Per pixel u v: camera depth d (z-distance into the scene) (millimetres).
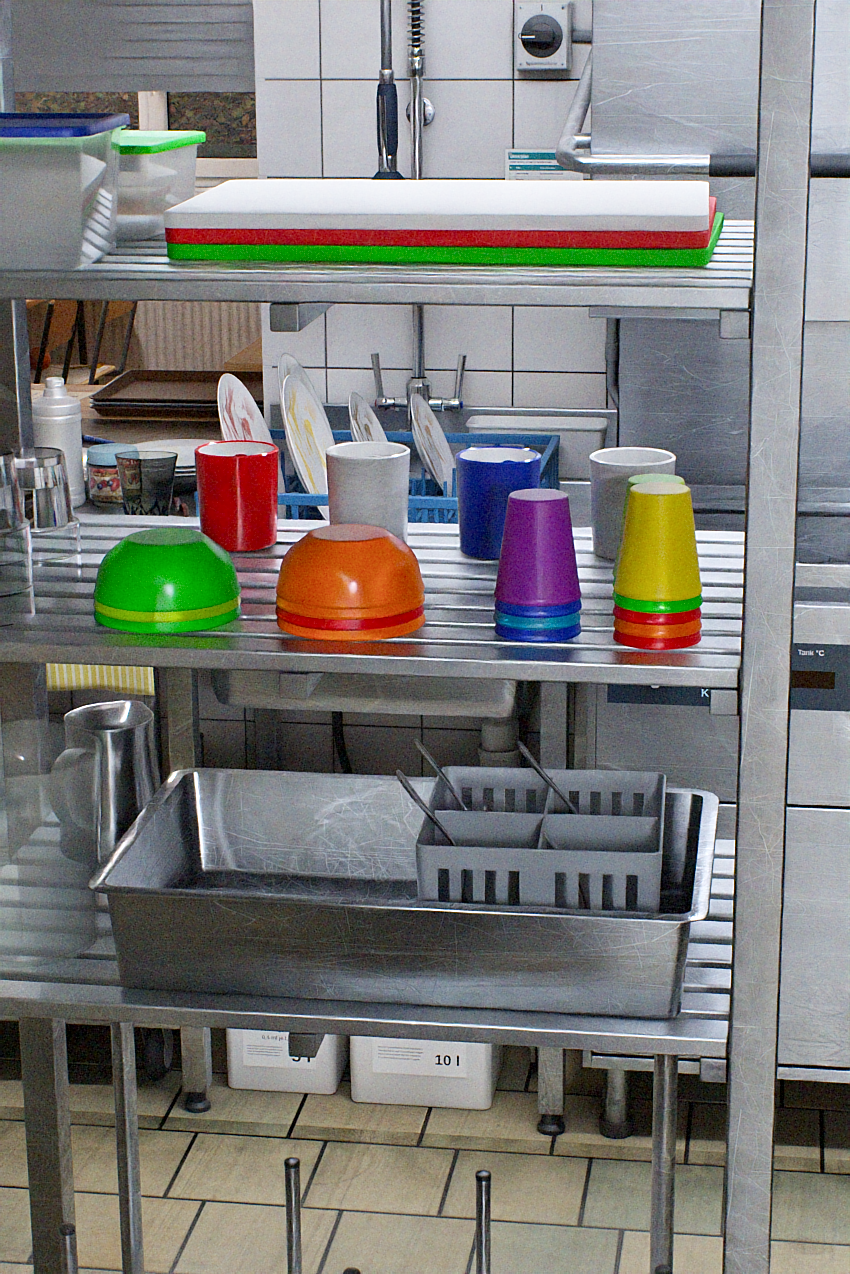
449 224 1934
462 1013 2010
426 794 2277
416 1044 3746
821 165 3126
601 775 2200
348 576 1942
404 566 1966
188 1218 3448
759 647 1842
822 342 3850
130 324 7833
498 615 1962
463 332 4025
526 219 1926
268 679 3618
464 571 2169
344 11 3908
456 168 3951
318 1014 2010
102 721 2396
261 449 2281
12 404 2349
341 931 2009
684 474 3943
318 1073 3809
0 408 2352
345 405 4070
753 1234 1981
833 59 3149
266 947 2025
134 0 4163
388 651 1922
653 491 1908
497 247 1928
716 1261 3325
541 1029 1982
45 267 1927
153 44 4207
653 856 1997
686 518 1909
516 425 3932
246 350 5526
